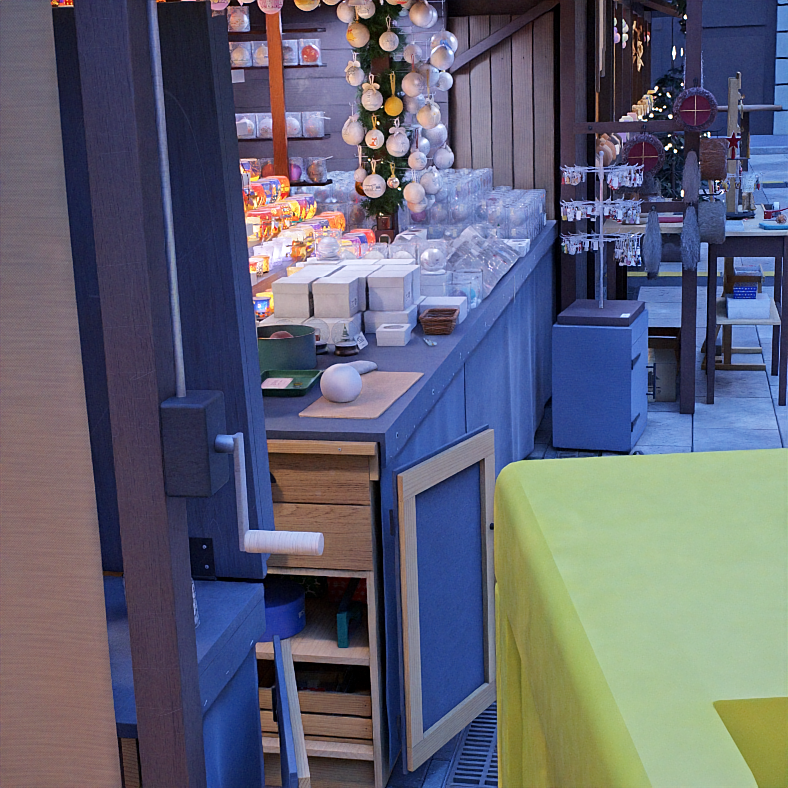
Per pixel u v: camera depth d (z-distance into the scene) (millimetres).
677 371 7237
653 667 875
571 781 929
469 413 4174
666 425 6292
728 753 770
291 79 6812
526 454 5657
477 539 3329
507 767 1334
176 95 1880
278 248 4763
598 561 1052
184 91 1876
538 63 6584
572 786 925
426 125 5612
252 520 2088
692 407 6460
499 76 6638
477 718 3573
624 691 846
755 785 741
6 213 1461
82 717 1598
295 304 3992
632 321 5814
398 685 3235
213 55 1859
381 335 3855
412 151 5729
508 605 1258
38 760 1622
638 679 860
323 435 2985
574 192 6404
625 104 14291
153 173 1469
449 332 3981
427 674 3181
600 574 1027
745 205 7176
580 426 5877
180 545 1566
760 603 966
